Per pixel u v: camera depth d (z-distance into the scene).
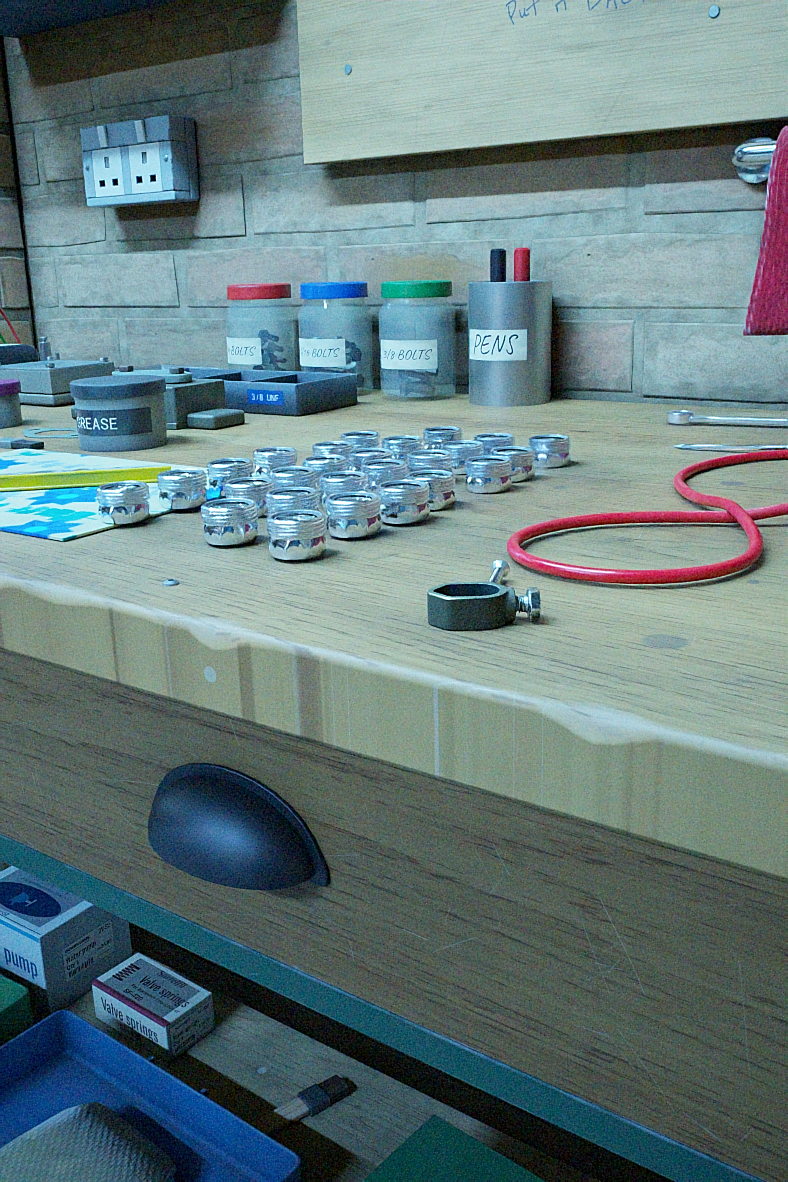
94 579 0.453
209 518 0.495
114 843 0.528
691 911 0.346
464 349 1.050
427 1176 0.950
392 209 1.059
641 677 0.330
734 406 0.911
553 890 0.376
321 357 1.041
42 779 0.552
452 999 0.418
